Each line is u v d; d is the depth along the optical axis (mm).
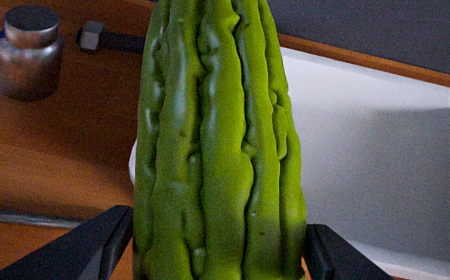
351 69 373
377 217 333
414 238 328
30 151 319
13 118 333
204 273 122
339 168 354
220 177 127
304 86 382
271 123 137
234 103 134
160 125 136
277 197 130
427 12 415
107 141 335
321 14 429
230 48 141
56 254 109
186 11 149
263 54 146
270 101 142
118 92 365
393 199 346
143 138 138
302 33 447
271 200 128
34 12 312
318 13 429
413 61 453
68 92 356
